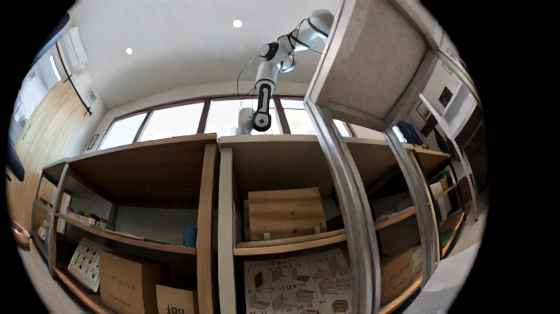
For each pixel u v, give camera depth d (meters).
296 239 0.366
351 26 0.140
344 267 0.447
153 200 0.975
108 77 1.316
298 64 1.635
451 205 0.716
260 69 0.691
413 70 0.176
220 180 0.424
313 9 0.888
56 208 0.330
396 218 0.340
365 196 0.212
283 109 1.589
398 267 0.291
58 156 0.812
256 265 0.509
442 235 0.343
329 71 0.246
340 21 0.151
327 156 0.287
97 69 1.094
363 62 0.230
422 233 0.204
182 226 0.944
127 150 0.472
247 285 0.439
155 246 0.325
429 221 0.196
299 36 0.463
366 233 0.179
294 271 0.474
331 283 0.404
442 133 0.969
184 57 1.459
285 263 0.508
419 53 0.111
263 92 0.670
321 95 0.305
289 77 1.831
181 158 0.553
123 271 0.328
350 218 0.215
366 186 0.901
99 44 0.763
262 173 0.647
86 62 0.864
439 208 0.943
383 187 0.789
